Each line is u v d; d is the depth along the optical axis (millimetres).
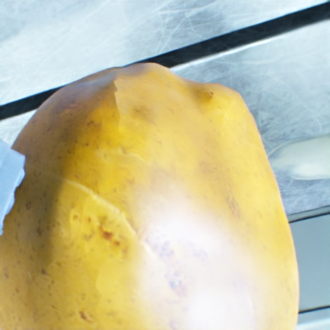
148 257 95
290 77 468
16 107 493
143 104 105
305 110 501
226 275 101
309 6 415
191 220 99
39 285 96
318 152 549
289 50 445
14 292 100
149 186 97
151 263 95
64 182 96
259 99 487
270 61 453
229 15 415
